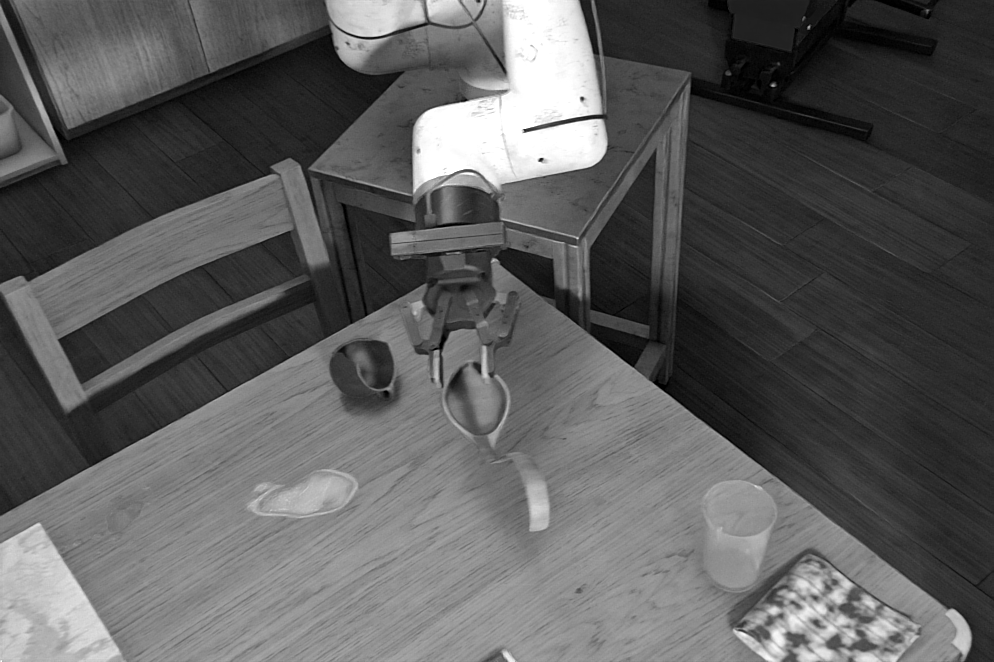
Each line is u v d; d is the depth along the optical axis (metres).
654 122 1.768
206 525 1.296
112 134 3.183
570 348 1.463
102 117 3.199
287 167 1.588
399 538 1.264
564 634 1.164
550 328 1.492
